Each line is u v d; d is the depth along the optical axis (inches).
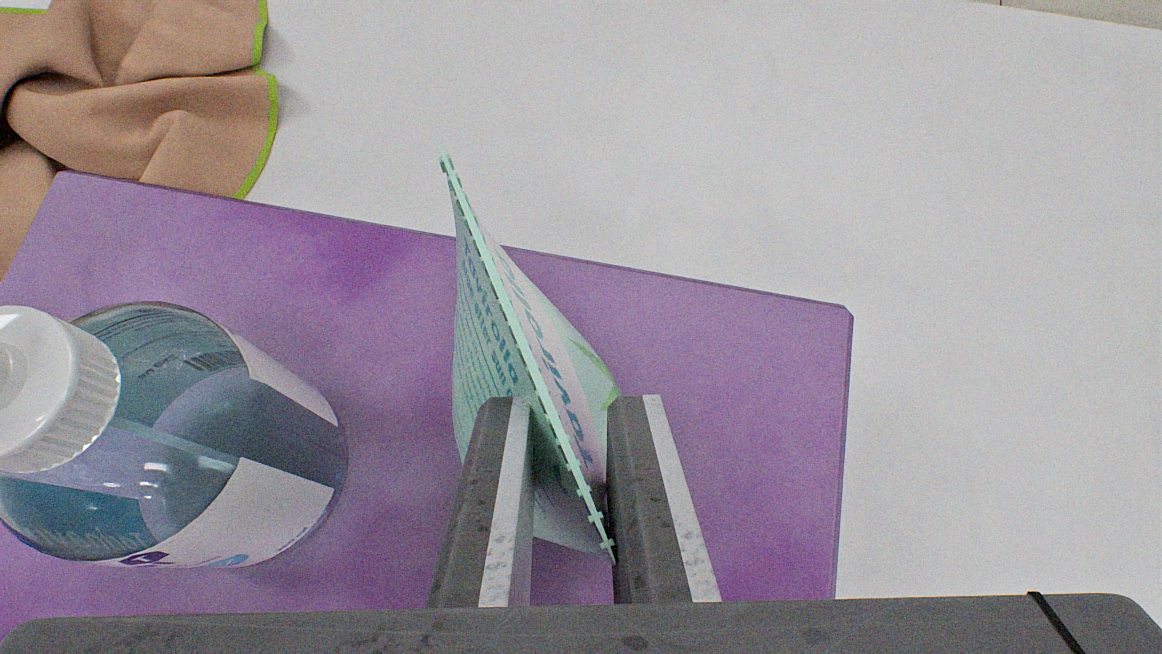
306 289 10.19
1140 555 12.85
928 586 12.63
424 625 2.15
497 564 3.01
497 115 15.91
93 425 5.50
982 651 2.07
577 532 4.65
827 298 14.49
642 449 3.97
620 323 10.07
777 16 16.94
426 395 9.69
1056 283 14.66
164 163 13.73
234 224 10.53
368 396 9.67
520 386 4.60
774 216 15.12
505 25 16.77
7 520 5.98
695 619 2.17
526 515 4.02
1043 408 13.76
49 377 5.15
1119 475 13.33
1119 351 14.17
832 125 15.91
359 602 8.79
